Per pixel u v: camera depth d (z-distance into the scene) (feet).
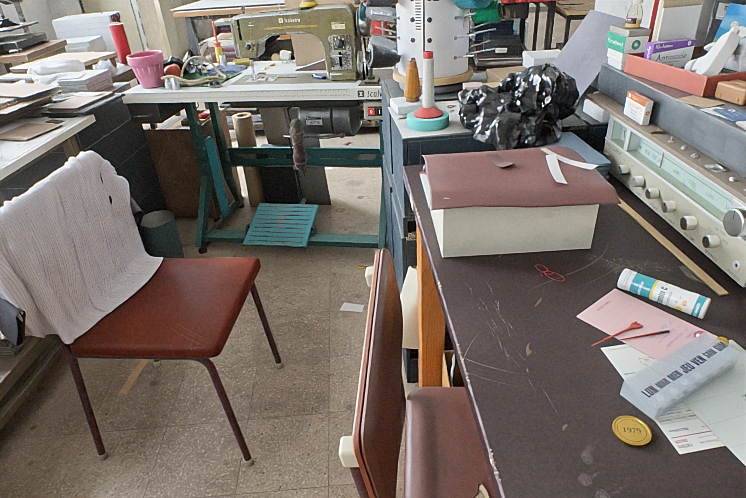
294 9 6.247
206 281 4.604
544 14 27.181
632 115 3.245
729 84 2.782
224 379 5.607
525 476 1.692
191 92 6.535
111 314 4.267
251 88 6.473
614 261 2.728
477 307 2.467
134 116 6.771
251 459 4.630
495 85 4.416
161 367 5.823
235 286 4.538
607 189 2.636
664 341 2.181
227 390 5.465
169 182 8.494
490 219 2.737
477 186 2.728
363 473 1.852
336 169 10.491
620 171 3.340
